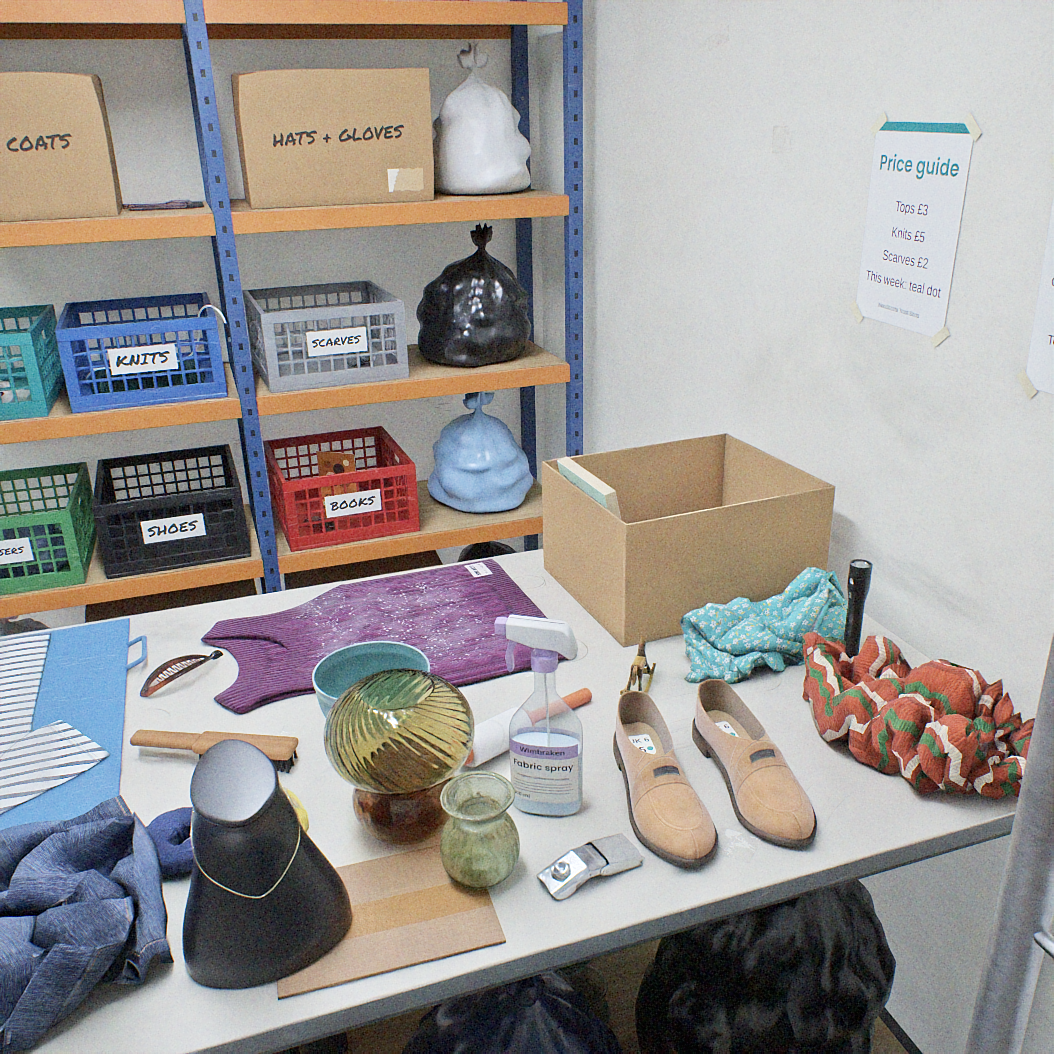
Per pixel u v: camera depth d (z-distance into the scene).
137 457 2.806
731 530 1.613
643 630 1.618
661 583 1.598
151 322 2.329
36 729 1.419
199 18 2.118
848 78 1.575
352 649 1.425
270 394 2.469
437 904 1.093
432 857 1.163
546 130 2.846
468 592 1.785
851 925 1.447
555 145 2.797
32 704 1.476
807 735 1.379
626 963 1.844
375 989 0.994
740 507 1.603
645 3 2.173
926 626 1.592
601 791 1.276
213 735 1.352
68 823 1.076
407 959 1.022
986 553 1.442
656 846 1.159
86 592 2.486
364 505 2.672
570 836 1.198
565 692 1.496
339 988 0.996
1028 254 1.291
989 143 1.325
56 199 2.186
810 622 1.535
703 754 1.339
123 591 2.516
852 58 1.559
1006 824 1.220
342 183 2.367
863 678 1.363
